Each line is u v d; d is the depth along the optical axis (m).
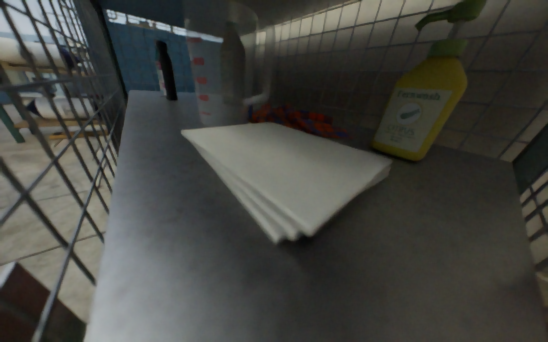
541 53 0.265
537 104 0.277
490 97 0.313
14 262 0.089
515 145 0.302
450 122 0.361
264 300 0.065
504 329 0.064
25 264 0.613
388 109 0.232
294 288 0.070
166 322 0.057
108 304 0.060
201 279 0.070
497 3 0.287
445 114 0.193
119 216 0.096
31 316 0.075
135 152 0.175
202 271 0.073
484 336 0.061
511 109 0.298
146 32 1.044
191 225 0.095
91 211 0.866
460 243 0.101
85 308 0.516
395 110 0.224
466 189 0.167
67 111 1.630
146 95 0.632
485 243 0.103
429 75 0.193
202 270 0.073
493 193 0.164
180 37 1.119
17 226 0.749
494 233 0.112
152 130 0.248
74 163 1.280
